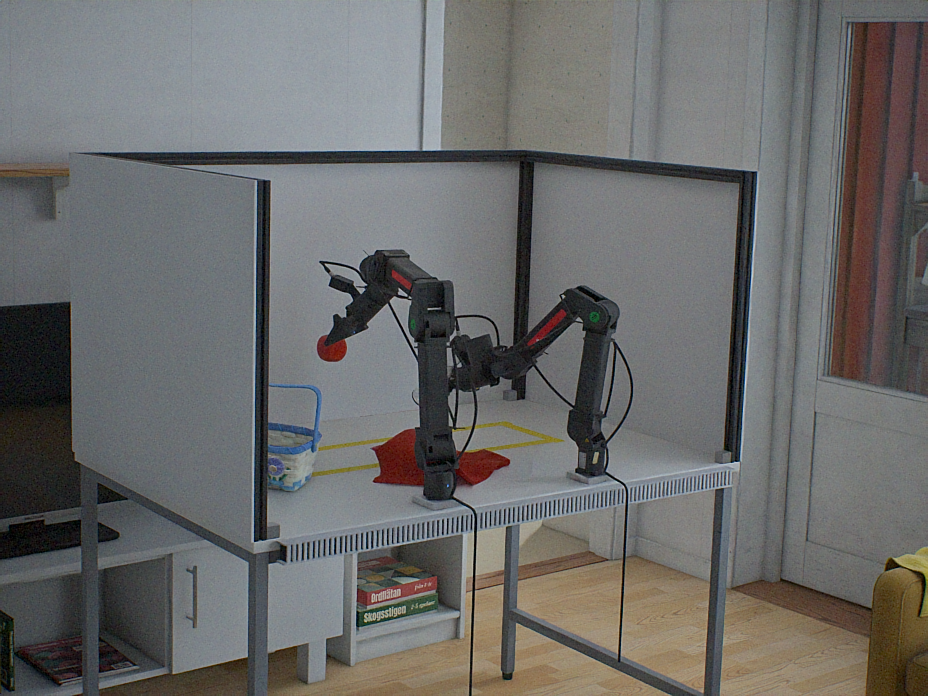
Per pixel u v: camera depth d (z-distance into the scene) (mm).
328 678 4679
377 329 4298
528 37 9565
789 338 5520
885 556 5344
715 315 3966
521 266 4519
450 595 5051
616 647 5004
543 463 3858
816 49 5379
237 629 4399
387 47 4943
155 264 3398
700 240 3988
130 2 4393
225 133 4637
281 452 3473
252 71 4661
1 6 4171
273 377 4131
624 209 4203
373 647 4841
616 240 4237
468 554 5910
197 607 4308
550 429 4224
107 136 4409
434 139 5092
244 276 3091
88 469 3805
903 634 3825
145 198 3413
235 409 3160
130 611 4428
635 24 5577
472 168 4400
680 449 4045
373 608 4832
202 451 3288
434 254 4370
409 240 4314
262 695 3232
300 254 4122
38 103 4272
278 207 4064
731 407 3913
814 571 5568
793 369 5558
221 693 4544
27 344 4098
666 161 5691
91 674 3911
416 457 3459
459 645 4979
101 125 4394
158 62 4472
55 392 4165
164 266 3364
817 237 5440
